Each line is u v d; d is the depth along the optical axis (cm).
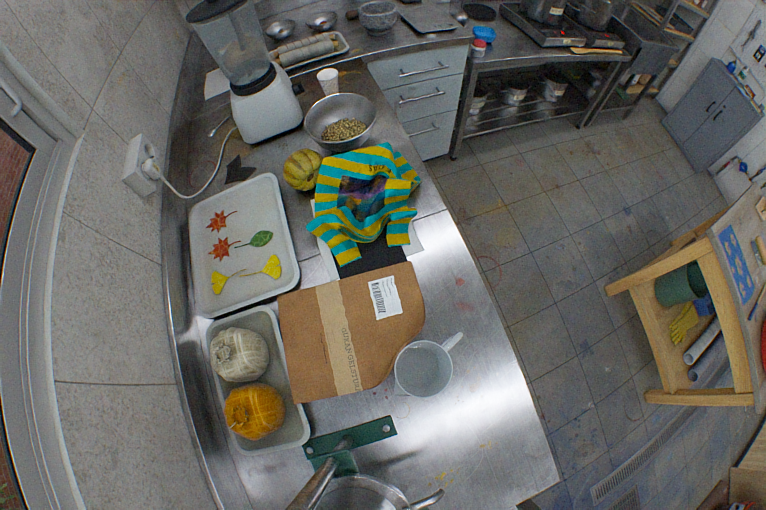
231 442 47.3
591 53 104.0
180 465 33.8
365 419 48.7
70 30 23.4
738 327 54.9
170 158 62.1
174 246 56.0
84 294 28.7
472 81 111.5
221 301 57.0
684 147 163.7
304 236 61.4
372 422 48.0
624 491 95.4
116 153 42.2
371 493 31.5
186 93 77.8
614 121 178.5
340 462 34.5
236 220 63.3
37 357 18.2
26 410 13.5
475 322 53.7
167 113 66.4
